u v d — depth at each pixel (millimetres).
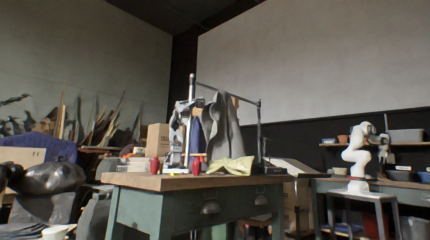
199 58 5989
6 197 2768
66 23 5059
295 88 4000
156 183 779
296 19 4237
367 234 2627
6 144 3333
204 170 1302
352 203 3196
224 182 976
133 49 6026
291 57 4162
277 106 4175
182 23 6369
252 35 4885
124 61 5817
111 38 5669
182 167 1132
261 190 1221
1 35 4347
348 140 3348
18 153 2811
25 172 2199
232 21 5378
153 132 3067
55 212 2160
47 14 4854
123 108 5650
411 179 2637
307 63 3936
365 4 3509
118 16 5867
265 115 4314
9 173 2117
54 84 4767
